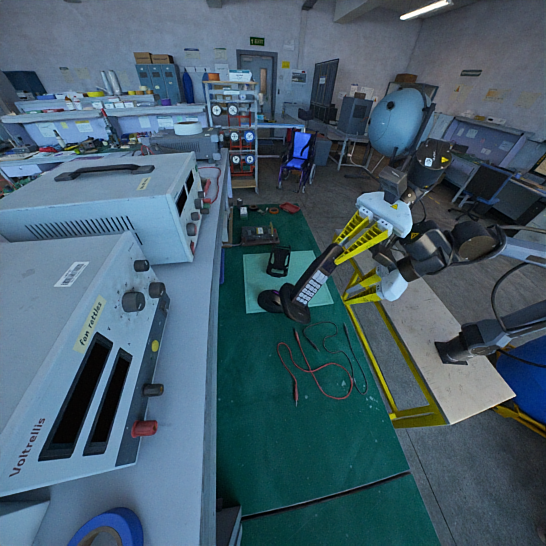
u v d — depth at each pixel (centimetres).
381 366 132.4
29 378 9.4
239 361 56.5
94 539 13.0
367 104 315.2
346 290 57.0
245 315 67.4
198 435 18.8
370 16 385.5
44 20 311.9
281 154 283.5
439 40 371.5
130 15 333.2
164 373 22.8
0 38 314.0
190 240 34.2
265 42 401.7
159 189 26.4
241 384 52.0
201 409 20.5
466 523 77.5
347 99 327.8
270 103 513.1
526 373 101.3
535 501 81.9
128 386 16.6
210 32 374.8
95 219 25.6
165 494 15.4
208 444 19.6
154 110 217.5
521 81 260.5
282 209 117.4
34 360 10.1
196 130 69.7
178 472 16.6
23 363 9.9
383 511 34.9
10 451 7.4
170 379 22.4
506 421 107.5
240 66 439.7
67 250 16.9
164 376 22.6
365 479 38.6
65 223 24.9
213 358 28.5
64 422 10.1
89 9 315.4
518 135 273.2
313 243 96.4
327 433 44.8
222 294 72.7
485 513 79.7
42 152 195.6
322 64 404.1
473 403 48.5
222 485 37.0
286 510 35.0
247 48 405.3
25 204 22.8
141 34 356.8
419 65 429.9
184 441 18.3
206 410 20.8
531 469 90.8
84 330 12.5
